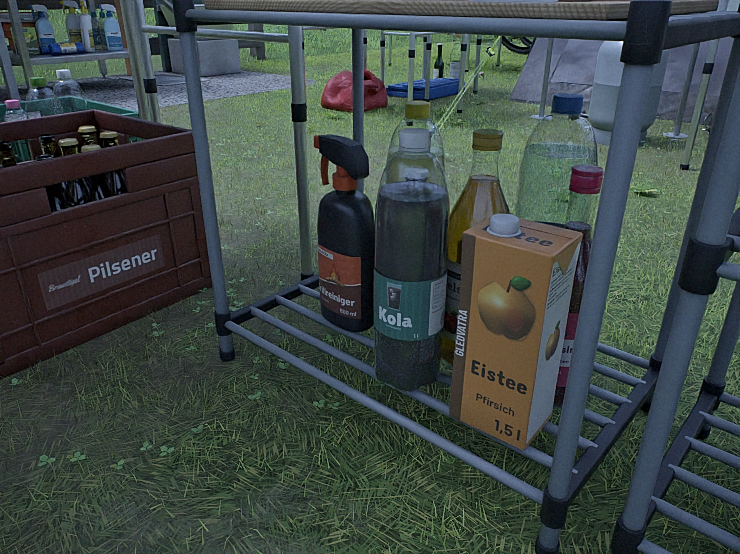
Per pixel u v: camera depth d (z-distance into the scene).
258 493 0.644
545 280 0.520
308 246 1.082
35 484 0.657
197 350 0.903
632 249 1.257
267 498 0.638
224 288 0.827
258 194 1.603
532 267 0.523
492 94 3.183
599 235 0.423
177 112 2.706
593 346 0.461
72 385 0.822
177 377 0.839
